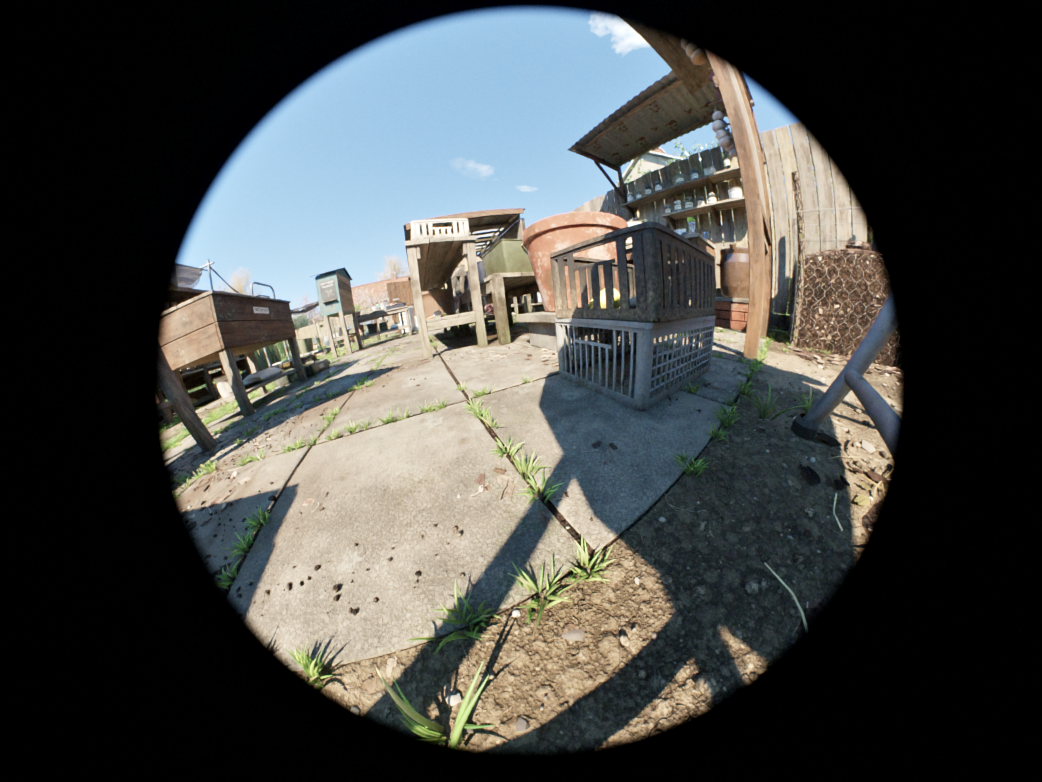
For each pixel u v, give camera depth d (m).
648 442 0.294
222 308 0.422
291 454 0.310
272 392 1.002
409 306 7.015
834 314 0.461
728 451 0.235
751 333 0.561
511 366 0.785
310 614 0.076
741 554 0.109
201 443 0.252
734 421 0.276
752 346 0.568
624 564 0.140
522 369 0.734
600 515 0.194
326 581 0.110
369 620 0.090
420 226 3.291
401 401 0.567
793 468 0.159
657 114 0.985
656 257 0.276
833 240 0.554
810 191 0.560
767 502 0.141
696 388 0.417
